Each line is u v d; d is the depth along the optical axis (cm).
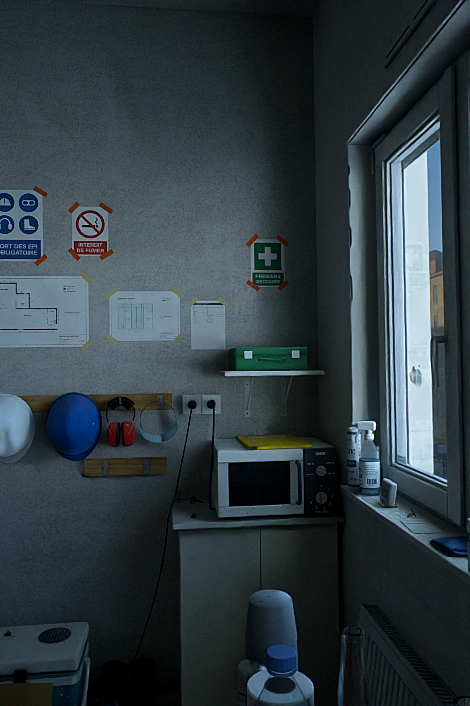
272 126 251.7
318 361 251.6
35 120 239.9
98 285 241.5
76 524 238.4
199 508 228.9
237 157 249.6
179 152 246.7
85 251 241.0
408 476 178.3
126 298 242.7
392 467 191.9
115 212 243.0
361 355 206.6
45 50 241.0
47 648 205.3
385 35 168.4
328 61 231.1
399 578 165.7
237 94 250.2
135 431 242.0
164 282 244.7
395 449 195.1
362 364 206.6
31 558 236.0
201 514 219.7
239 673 81.9
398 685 149.9
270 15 252.6
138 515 241.4
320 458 213.2
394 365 194.1
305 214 252.6
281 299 250.5
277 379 249.5
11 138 238.6
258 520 210.1
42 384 238.0
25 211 238.5
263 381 248.8
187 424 244.6
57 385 238.7
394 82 162.6
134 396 240.1
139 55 245.6
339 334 220.6
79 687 203.3
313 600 215.5
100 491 239.8
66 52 242.0
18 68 239.6
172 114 246.7
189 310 245.7
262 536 213.7
